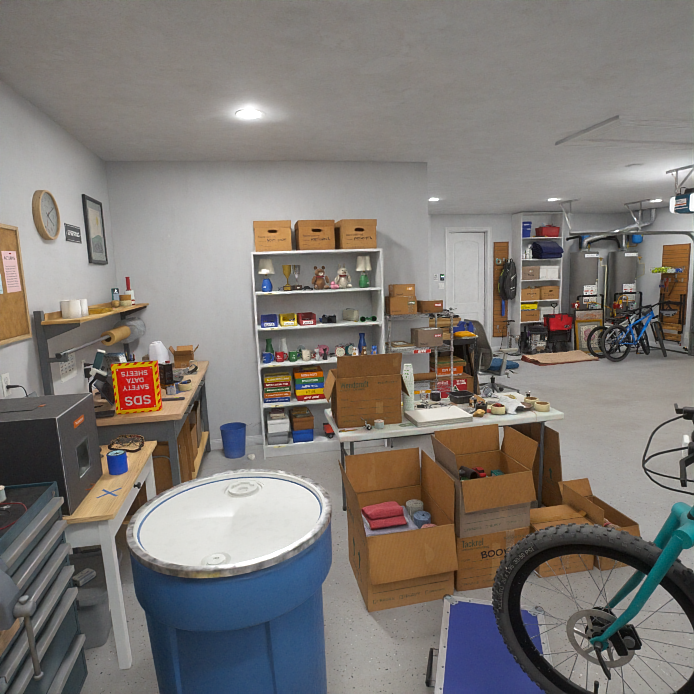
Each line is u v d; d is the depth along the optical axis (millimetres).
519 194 6940
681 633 2100
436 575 2395
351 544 2676
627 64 2501
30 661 1397
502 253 9419
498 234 9366
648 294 9445
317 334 4720
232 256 4476
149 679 1974
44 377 2647
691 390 6173
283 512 1442
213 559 1207
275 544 1269
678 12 1971
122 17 1889
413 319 4910
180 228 4351
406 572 2295
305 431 4470
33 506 1538
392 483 2780
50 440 1833
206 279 4462
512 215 9335
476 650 1858
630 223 9775
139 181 4226
